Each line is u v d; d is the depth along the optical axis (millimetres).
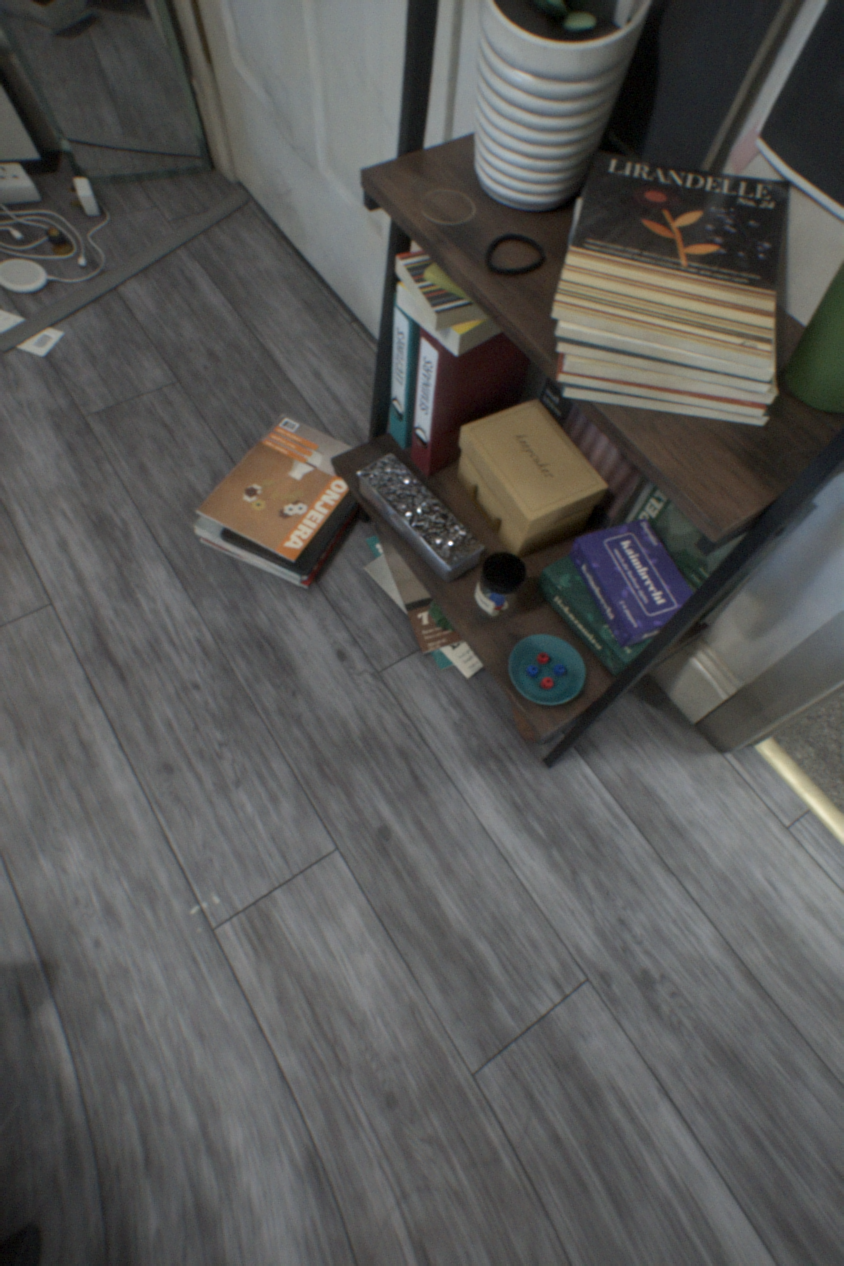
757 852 970
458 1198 766
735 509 505
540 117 582
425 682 1054
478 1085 813
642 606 801
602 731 1038
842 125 560
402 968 865
